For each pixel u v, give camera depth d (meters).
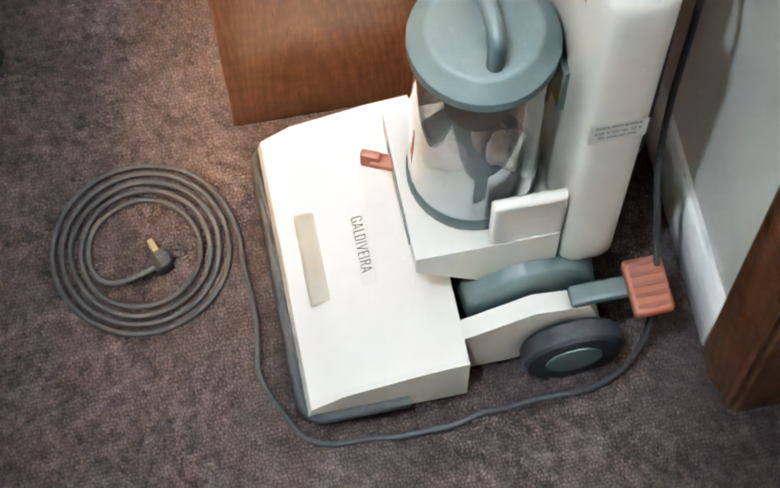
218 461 1.683
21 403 1.707
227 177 1.810
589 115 1.359
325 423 1.666
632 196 1.801
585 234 1.571
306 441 1.686
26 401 1.708
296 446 1.689
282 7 1.632
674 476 1.677
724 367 1.663
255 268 1.767
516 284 1.609
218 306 1.750
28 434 1.694
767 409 1.705
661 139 1.480
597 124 1.368
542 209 1.503
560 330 1.631
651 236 1.782
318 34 1.690
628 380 1.717
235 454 1.686
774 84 1.392
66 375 1.719
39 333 1.738
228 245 1.771
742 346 1.591
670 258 1.772
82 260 1.764
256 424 1.698
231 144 1.826
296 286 1.697
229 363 1.724
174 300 1.752
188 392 1.712
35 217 1.791
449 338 1.635
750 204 1.521
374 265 1.675
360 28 1.695
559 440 1.692
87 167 1.815
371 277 1.671
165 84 1.856
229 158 1.819
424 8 1.356
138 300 1.752
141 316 1.739
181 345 1.732
